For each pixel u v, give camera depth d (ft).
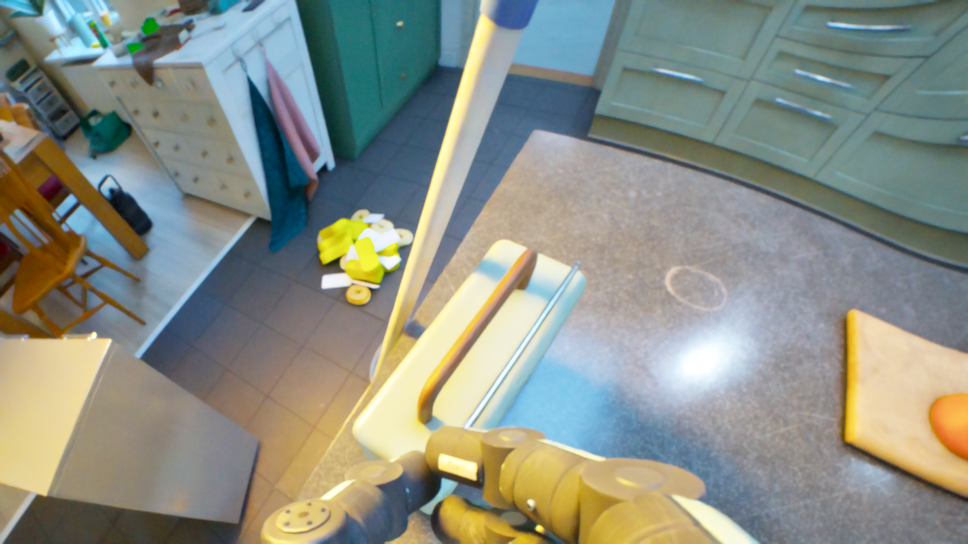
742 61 3.469
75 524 4.921
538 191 1.542
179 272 6.512
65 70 8.570
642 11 3.745
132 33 4.928
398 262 5.298
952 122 2.647
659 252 1.294
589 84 6.139
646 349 1.167
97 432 2.296
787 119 3.589
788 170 4.090
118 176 8.720
